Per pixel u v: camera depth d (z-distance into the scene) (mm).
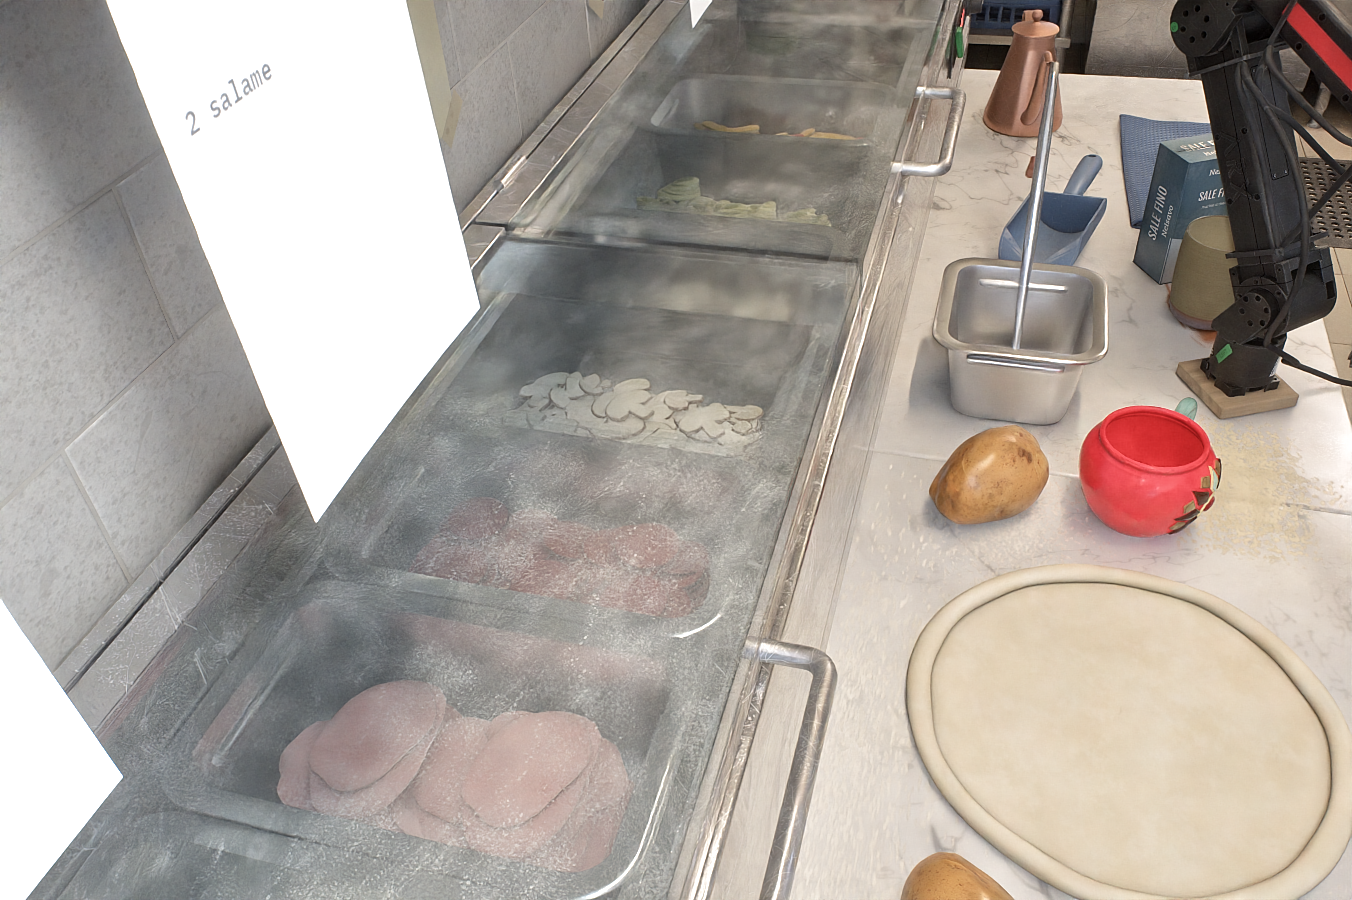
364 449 237
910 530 1013
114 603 644
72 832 170
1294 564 956
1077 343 1141
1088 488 970
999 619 919
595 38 1246
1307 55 926
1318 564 955
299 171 207
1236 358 1091
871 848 774
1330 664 874
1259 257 1033
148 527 662
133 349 631
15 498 566
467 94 974
